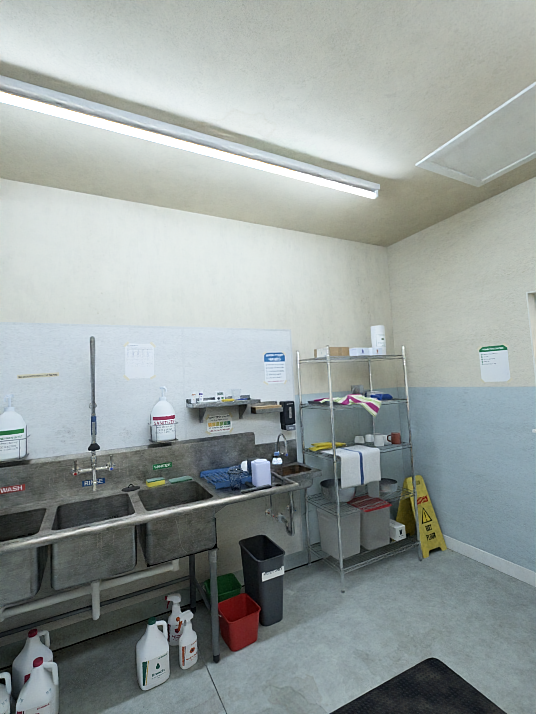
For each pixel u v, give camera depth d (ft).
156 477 7.890
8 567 5.105
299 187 8.034
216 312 9.018
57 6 3.991
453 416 9.941
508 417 8.640
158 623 6.244
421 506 10.160
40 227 7.379
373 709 5.311
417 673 5.906
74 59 4.642
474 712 5.186
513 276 8.507
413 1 4.128
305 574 9.107
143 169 7.077
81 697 5.807
